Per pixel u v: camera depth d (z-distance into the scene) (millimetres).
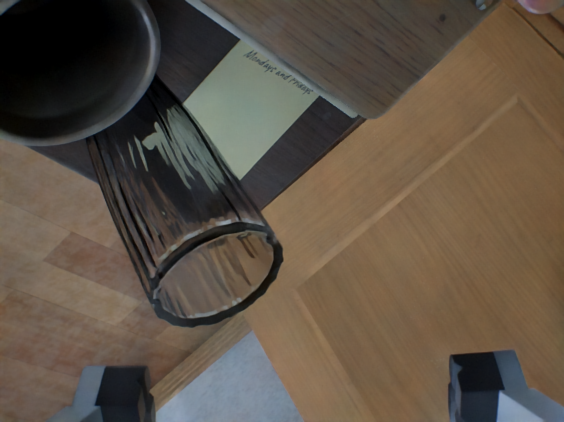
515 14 2066
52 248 2008
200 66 692
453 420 215
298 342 2051
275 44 465
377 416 1904
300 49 473
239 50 697
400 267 2000
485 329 1855
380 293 2002
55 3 583
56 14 582
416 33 503
